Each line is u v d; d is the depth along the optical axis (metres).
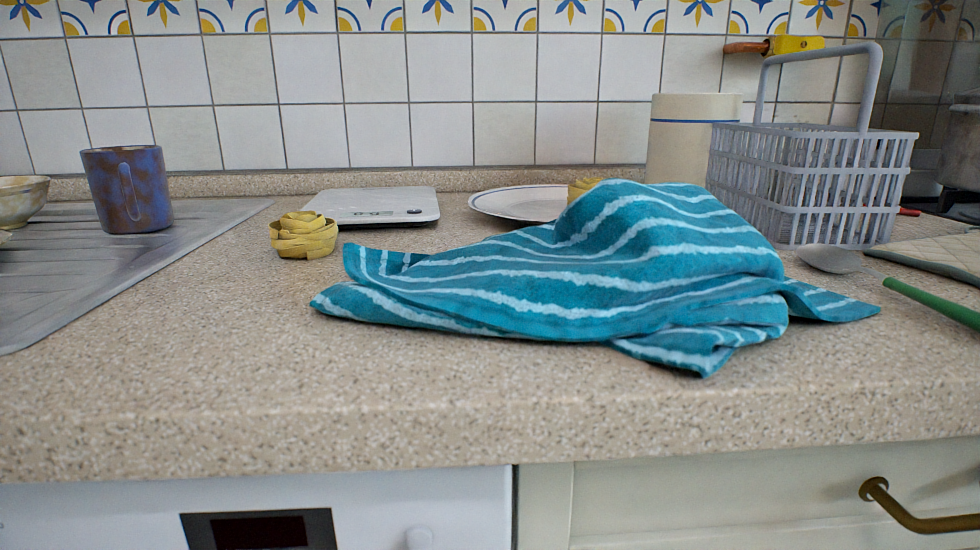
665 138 0.678
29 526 0.285
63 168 0.771
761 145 0.528
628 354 0.293
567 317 0.304
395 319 0.320
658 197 0.339
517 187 0.750
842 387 0.261
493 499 0.300
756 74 0.795
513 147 0.809
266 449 0.249
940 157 0.712
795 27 0.775
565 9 0.746
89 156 0.538
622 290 0.297
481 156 0.811
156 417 0.240
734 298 0.303
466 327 0.309
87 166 0.545
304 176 0.791
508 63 0.766
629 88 0.790
